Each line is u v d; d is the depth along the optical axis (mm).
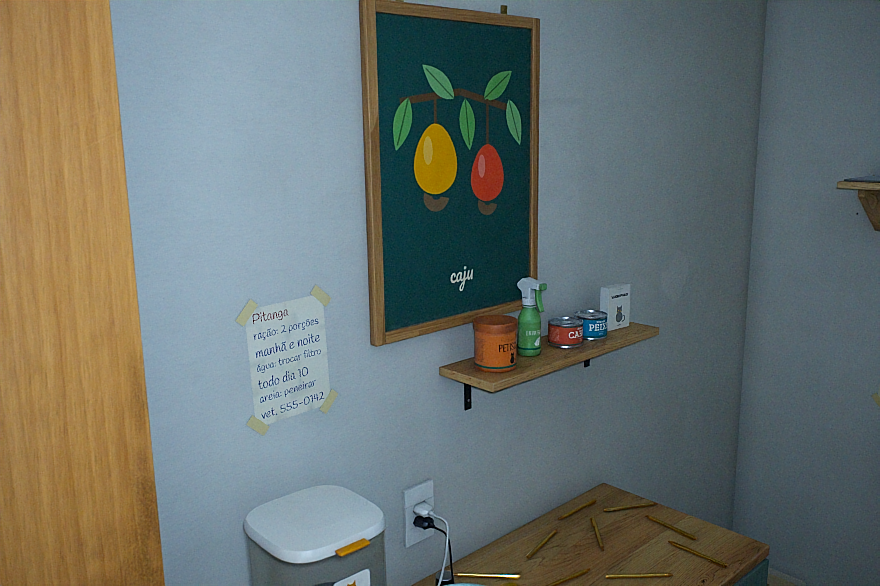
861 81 2152
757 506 2565
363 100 1352
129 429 987
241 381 1270
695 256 2221
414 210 1457
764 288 2438
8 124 847
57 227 895
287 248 1295
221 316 1229
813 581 2466
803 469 2435
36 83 860
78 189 905
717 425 2461
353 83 1340
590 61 1774
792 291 2376
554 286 1797
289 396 1337
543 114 1688
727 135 2250
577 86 1754
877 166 2155
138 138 1103
